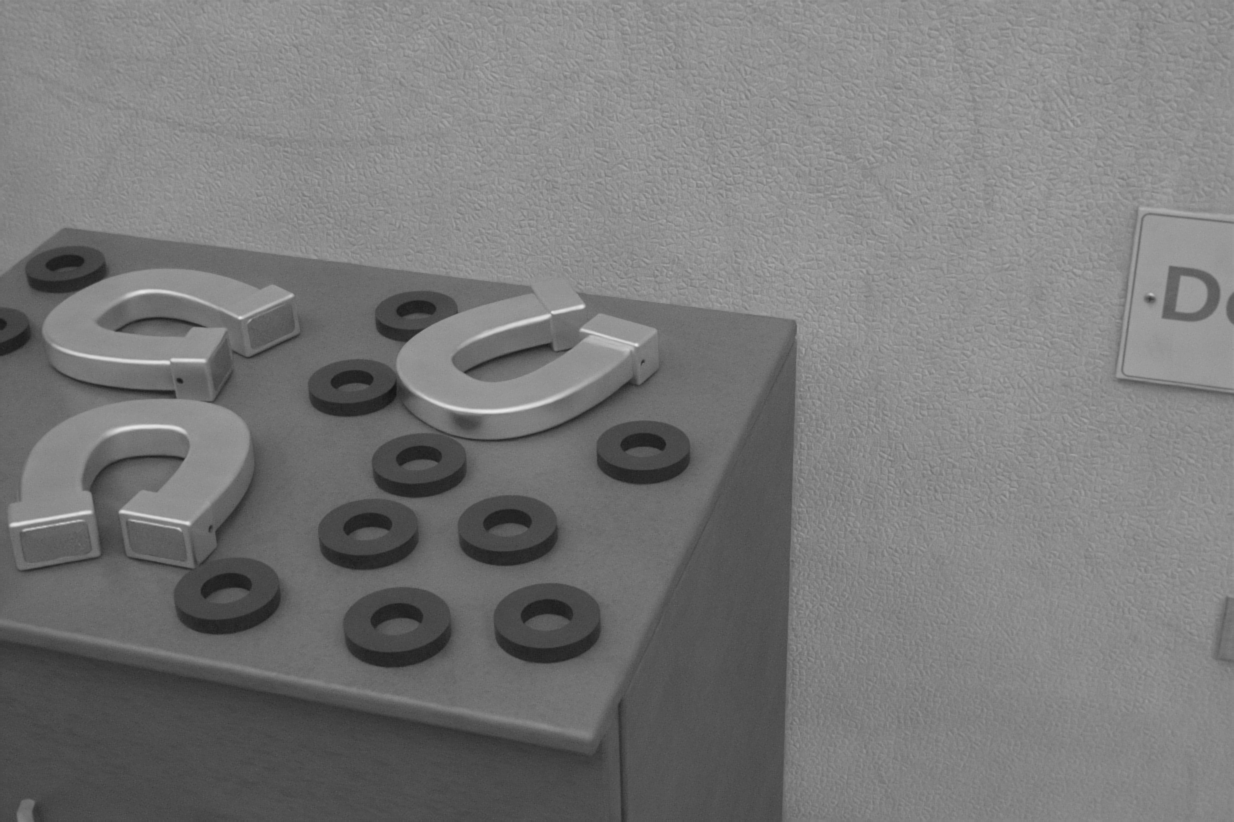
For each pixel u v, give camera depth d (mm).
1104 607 1086
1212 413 1004
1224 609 1058
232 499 871
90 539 845
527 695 763
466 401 927
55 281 1074
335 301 1061
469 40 1028
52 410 965
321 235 1123
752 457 964
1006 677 1133
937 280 1014
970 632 1124
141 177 1142
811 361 1063
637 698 800
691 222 1042
